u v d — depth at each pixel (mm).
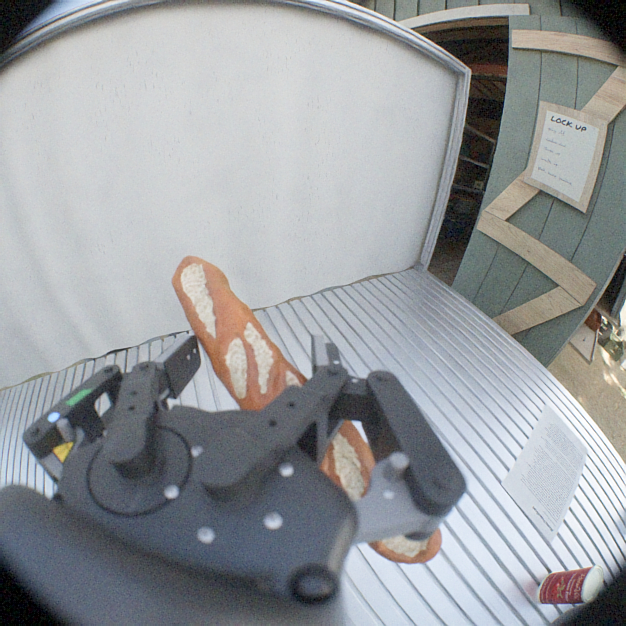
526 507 230
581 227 416
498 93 1021
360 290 727
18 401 291
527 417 381
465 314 662
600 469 212
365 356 529
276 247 549
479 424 387
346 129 442
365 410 85
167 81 230
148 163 307
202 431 58
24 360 327
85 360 1268
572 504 189
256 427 55
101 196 294
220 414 68
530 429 357
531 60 278
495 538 205
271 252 550
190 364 122
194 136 322
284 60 287
